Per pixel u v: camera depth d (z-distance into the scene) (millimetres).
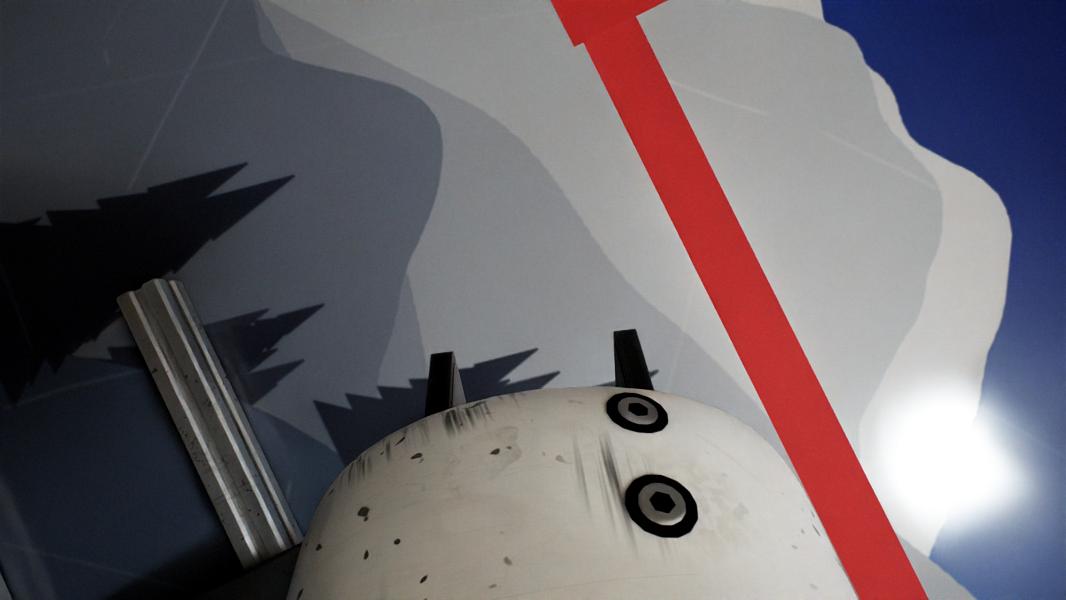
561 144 296
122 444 295
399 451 84
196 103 300
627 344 114
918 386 289
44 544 294
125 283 297
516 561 66
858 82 295
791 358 291
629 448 77
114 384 296
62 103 301
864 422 289
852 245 292
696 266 293
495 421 83
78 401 296
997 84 294
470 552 68
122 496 294
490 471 76
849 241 292
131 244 298
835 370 290
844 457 289
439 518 72
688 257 293
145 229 298
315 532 84
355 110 298
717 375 291
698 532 69
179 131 299
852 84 295
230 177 298
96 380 296
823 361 290
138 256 298
